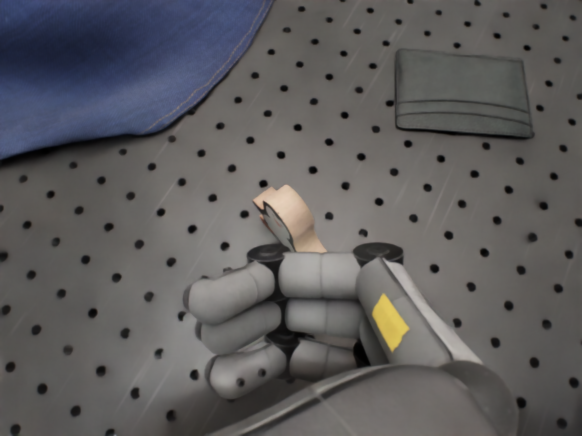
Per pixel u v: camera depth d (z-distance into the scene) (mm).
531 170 280
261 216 261
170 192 274
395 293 95
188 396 232
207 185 276
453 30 320
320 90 301
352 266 117
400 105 293
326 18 325
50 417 228
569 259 259
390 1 330
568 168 280
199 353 240
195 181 277
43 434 225
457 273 256
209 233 265
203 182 277
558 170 280
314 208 270
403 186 276
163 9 288
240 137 288
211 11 311
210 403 231
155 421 228
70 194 274
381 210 270
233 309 111
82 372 237
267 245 131
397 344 82
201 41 306
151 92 285
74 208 271
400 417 53
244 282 113
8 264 258
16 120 282
